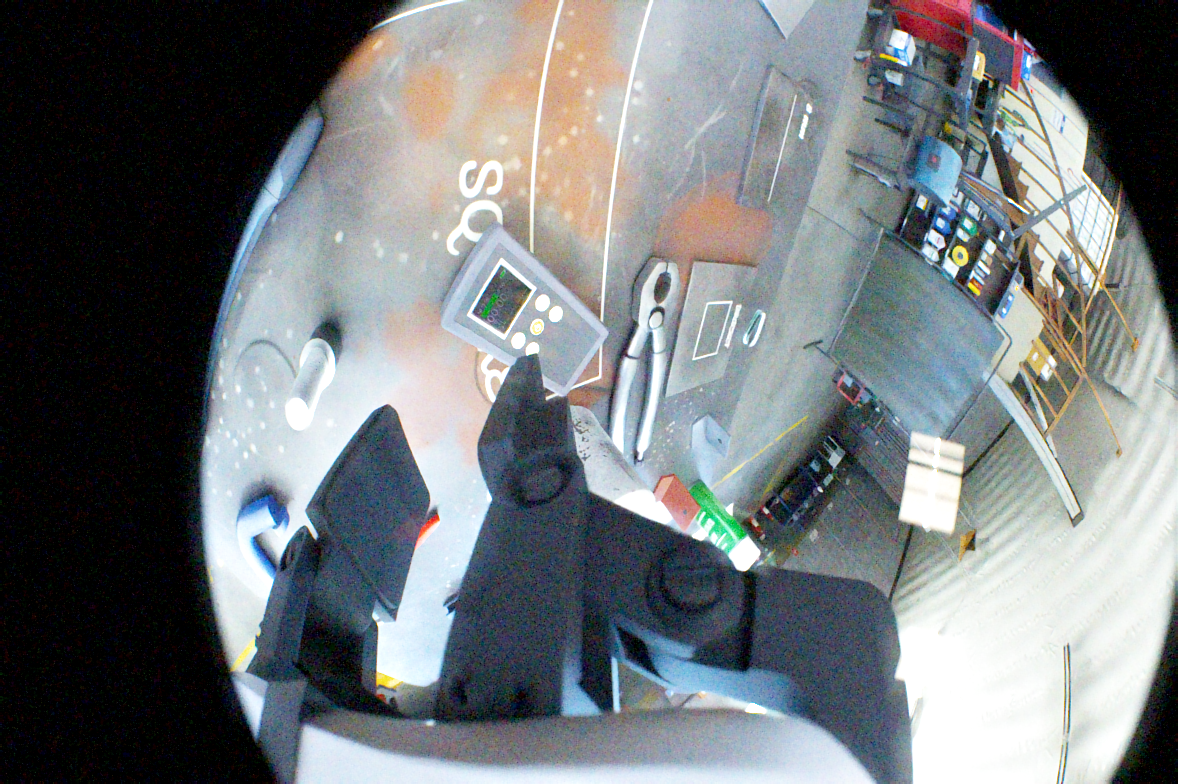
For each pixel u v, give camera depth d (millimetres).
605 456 245
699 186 206
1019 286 1622
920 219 2579
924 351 2165
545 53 58
